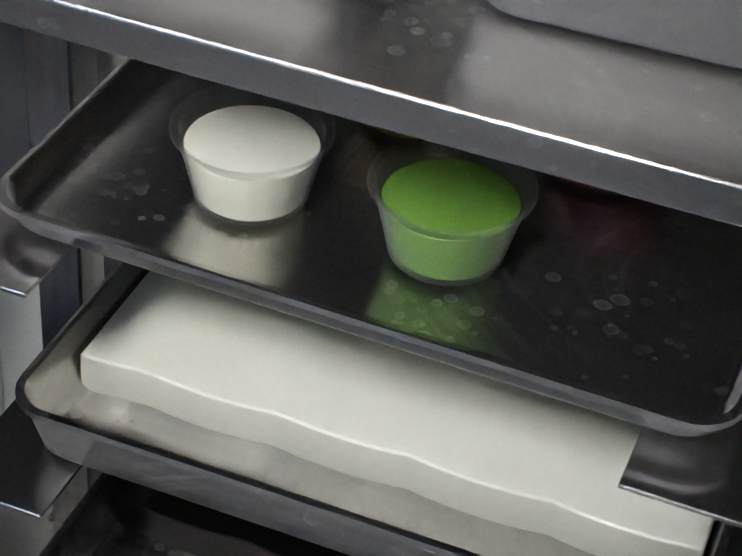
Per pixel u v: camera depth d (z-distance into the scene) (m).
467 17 0.836
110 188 1.017
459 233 0.943
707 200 0.753
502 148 0.777
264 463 1.083
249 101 1.095
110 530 1.245
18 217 0.964
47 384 1.087
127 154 1.044
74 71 1.292
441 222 0.950
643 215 1.029
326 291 0.957
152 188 1.020
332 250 0.985
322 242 0.990
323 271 0.970
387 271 0.974
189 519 1.227
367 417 1.080
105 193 1.013
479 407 1.093
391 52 0.808
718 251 1.006
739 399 0.882
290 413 1.079
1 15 0.841
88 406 1.112
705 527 1.027
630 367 0.924
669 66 0.813
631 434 1.083
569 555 1.040
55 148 1.021
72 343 1.107
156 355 1.112
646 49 0.823
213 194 0.983
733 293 0.978
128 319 1.137
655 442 0.886
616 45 0.825
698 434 0.881
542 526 1.049
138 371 1.102
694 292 0.976
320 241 0.991
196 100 1.092
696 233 1.018
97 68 1.372
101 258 1.425
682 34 0.806
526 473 1.051
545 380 0.885
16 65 1.401
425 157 1.060
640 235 1.013
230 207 0.985
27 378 1.066
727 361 0.933
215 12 0.826
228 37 0.809
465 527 1.052
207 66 0.812
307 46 0.808
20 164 0.997
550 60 0.811
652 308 0.963
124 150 1.047
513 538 1.048
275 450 1.092
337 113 0.799
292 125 1.012
